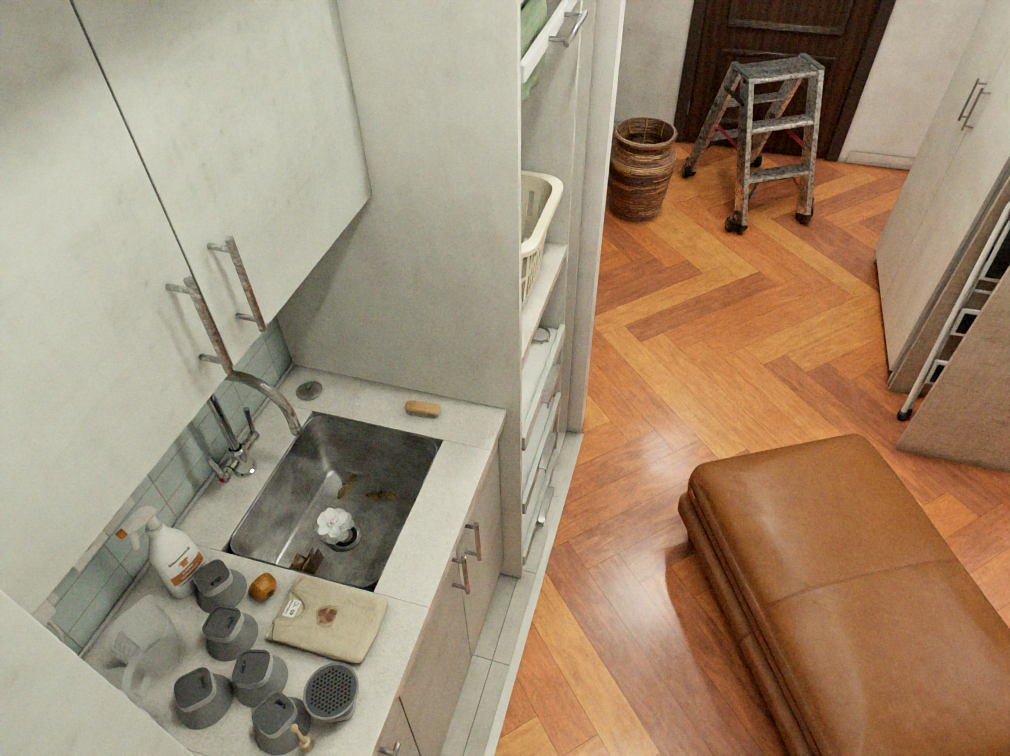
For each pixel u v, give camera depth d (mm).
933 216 2870
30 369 729
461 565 1746
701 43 4150
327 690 1238
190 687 1246
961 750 1647
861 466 2190
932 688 1720
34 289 715
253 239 1055
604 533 2556
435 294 1569
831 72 4070
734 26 4024
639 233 3883
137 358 871
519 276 1467
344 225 1325
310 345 1827
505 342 1616
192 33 857
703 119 4462
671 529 2567
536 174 1799
